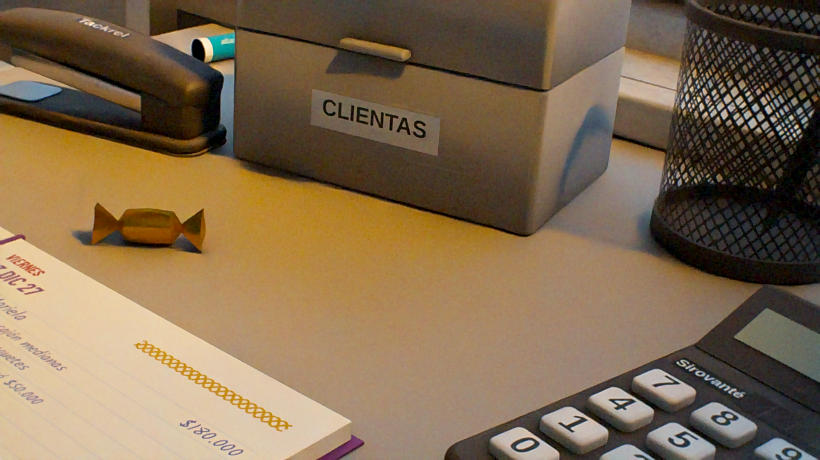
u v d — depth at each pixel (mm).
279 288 402
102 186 476
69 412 310
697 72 423
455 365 362
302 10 469
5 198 458
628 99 566
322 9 464
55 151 509
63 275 383
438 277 418
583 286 419
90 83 533
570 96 454
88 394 319
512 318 393
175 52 521
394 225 458
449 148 457
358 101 471
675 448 302
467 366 362
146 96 511
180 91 500
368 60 462
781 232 421
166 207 460
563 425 309
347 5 458
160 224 420
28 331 348
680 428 310
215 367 337
